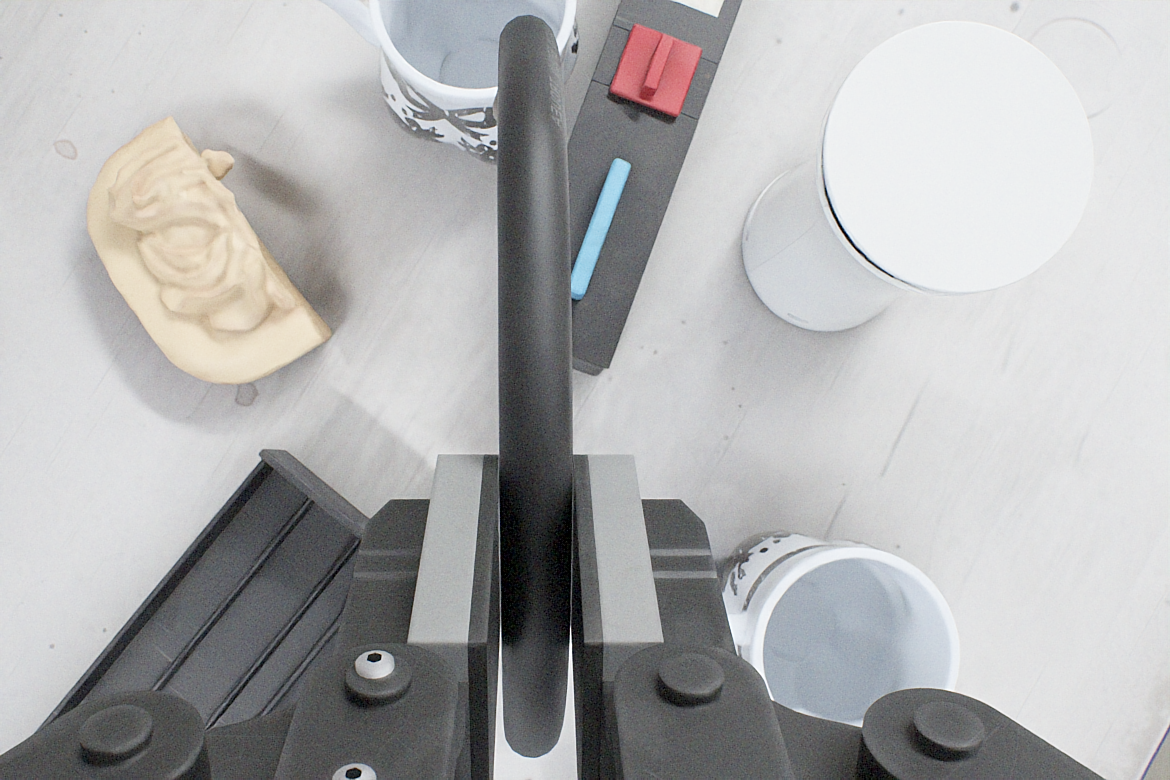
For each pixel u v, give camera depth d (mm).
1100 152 586
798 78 581
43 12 566
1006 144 405
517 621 130
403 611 110
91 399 558
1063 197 405
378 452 562
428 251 569
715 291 574
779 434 571
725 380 572
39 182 562
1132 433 579
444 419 565
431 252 569
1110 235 584
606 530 116
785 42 582
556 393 122
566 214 127
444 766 84
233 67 569
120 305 561
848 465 572
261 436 560
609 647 100
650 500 129
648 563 111
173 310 525
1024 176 405
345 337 565
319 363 563
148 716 87
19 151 562
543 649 131
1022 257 403
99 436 557
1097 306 582
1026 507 575
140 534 555
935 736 86
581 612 106
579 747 110
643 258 514
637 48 515
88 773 83
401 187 570
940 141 404
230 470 559
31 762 84
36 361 558
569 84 576
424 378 565
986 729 89
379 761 85
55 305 559
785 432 571
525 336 122
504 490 125
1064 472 577
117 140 565
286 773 84
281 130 569
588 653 100
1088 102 587
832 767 92
